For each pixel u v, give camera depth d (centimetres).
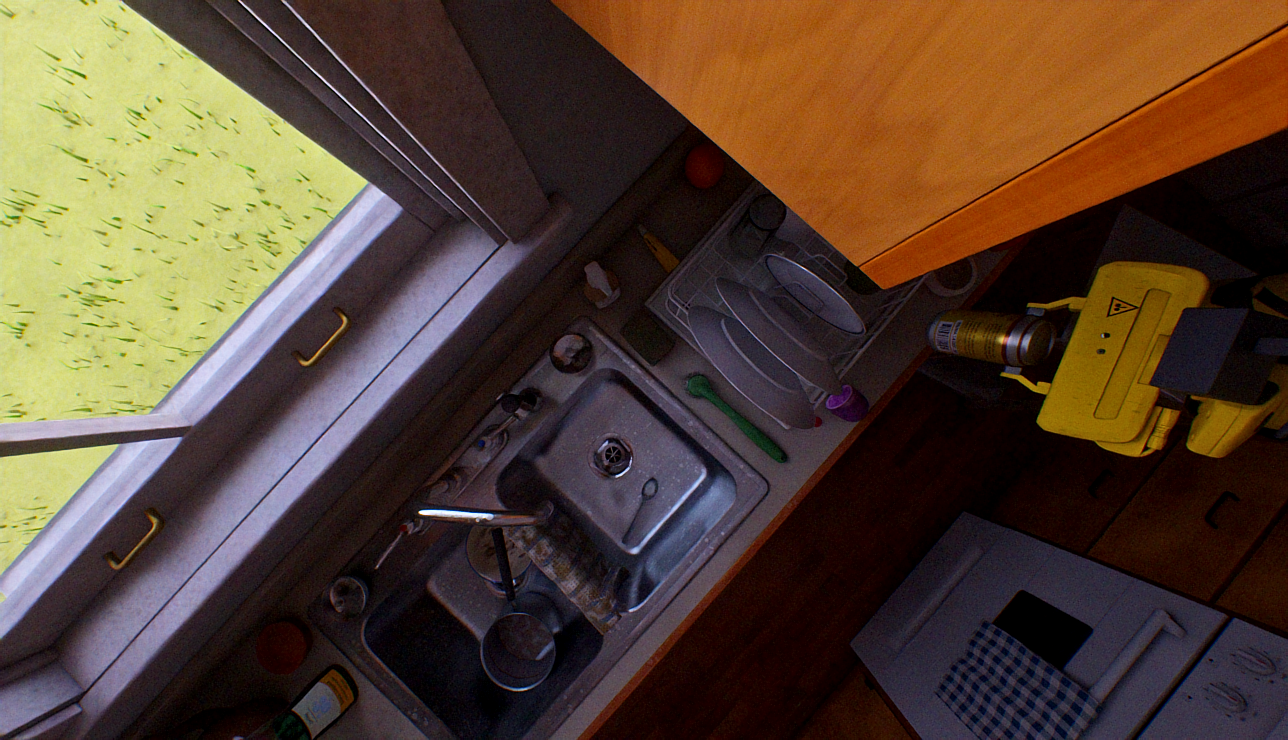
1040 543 119.8
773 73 13.6
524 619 84.4
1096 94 8.1
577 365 68.8
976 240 13.0
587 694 66.4
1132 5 6.9
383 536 68.0
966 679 103.2
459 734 66.9
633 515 85.7
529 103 33.1
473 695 74.0
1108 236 87.3
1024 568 118.3
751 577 156.0
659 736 152.8
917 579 145.2
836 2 10.4
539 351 69.9
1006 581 119.7
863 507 157.3
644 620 67.0
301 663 65.2
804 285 60.2
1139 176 8.7
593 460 86.6
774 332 47.1
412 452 66.2
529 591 85.1
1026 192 10.7
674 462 86.3
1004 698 94.2
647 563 78.4
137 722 58.0
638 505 85.9
